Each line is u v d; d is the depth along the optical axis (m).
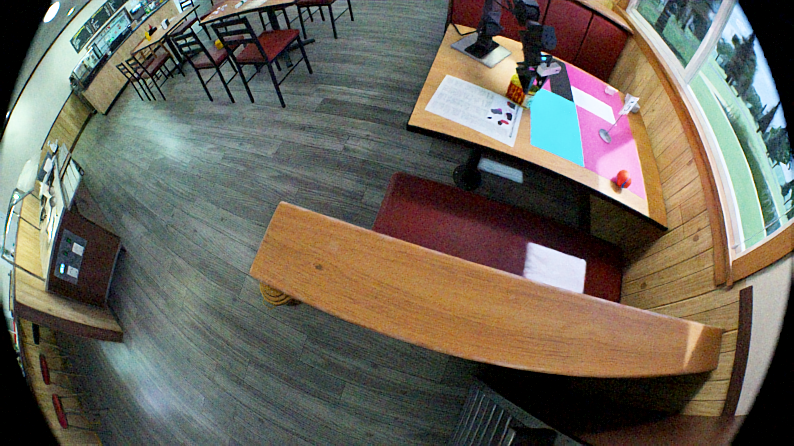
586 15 0.876
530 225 0.936
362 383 1.134
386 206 0.982
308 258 0.331
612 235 1.020
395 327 0.297
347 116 1.745
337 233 0.342
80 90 1.929
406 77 1.889
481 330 0.291
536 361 0.269
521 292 0.305
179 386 1.047
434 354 1.182
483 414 0.748
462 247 0.915
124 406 0.855
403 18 2.314
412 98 1.794
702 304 0.329
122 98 2.552
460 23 1.301
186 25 2.191
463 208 0.969
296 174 1.582
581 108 0.794
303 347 1.203
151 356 1.101
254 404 1.063
